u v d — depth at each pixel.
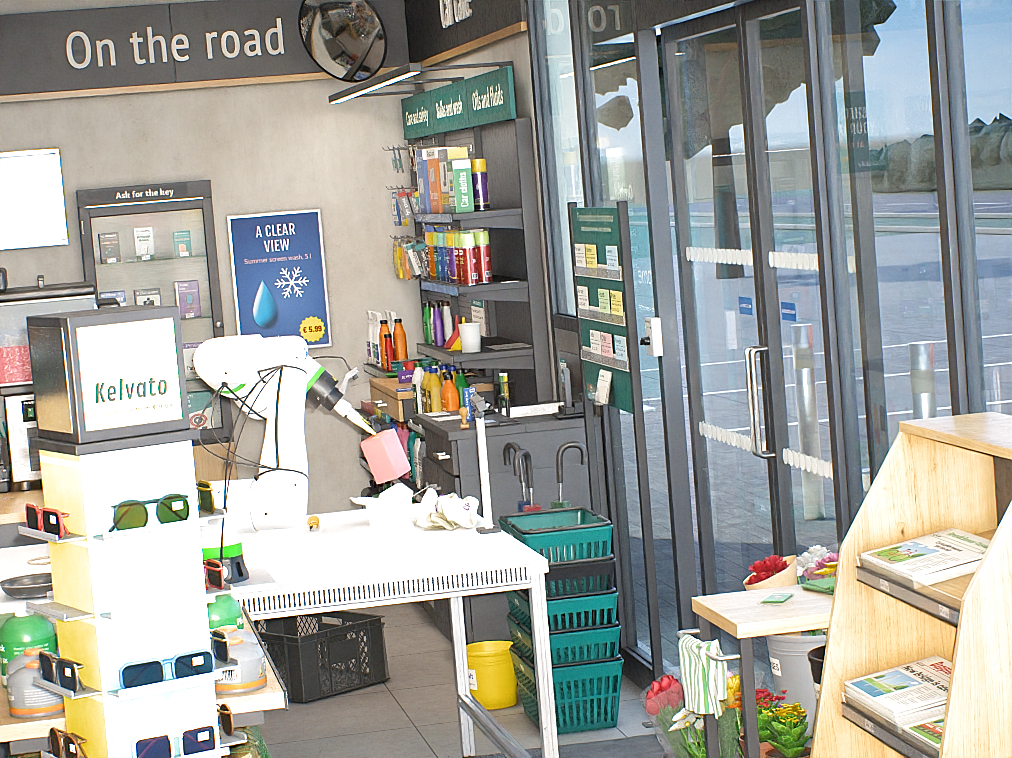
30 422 7.657
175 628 3.523
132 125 11.448
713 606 4.967
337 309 11.700
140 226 11.480
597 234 7.818
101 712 3.484
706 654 4.826
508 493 8.299
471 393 8.530
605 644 7.590
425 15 11.077
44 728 4.201
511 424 8.312
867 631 4.741
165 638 3.515
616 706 7.613
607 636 7.570
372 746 7.634
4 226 11.360
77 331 3.429
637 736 7.437
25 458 7.662
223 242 11.571
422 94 11.015
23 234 11.379
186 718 3.537
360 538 6.645
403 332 11.205
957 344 4.992
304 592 5.881
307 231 11.630
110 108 11.423
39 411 3.557
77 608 3.521
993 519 4.776
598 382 7.935
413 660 8.951
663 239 7.405
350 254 11.693
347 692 8.480
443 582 5.950
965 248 4.980
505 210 9.055
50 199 11.392
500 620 8.326
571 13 8.199
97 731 3.508
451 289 9.178
